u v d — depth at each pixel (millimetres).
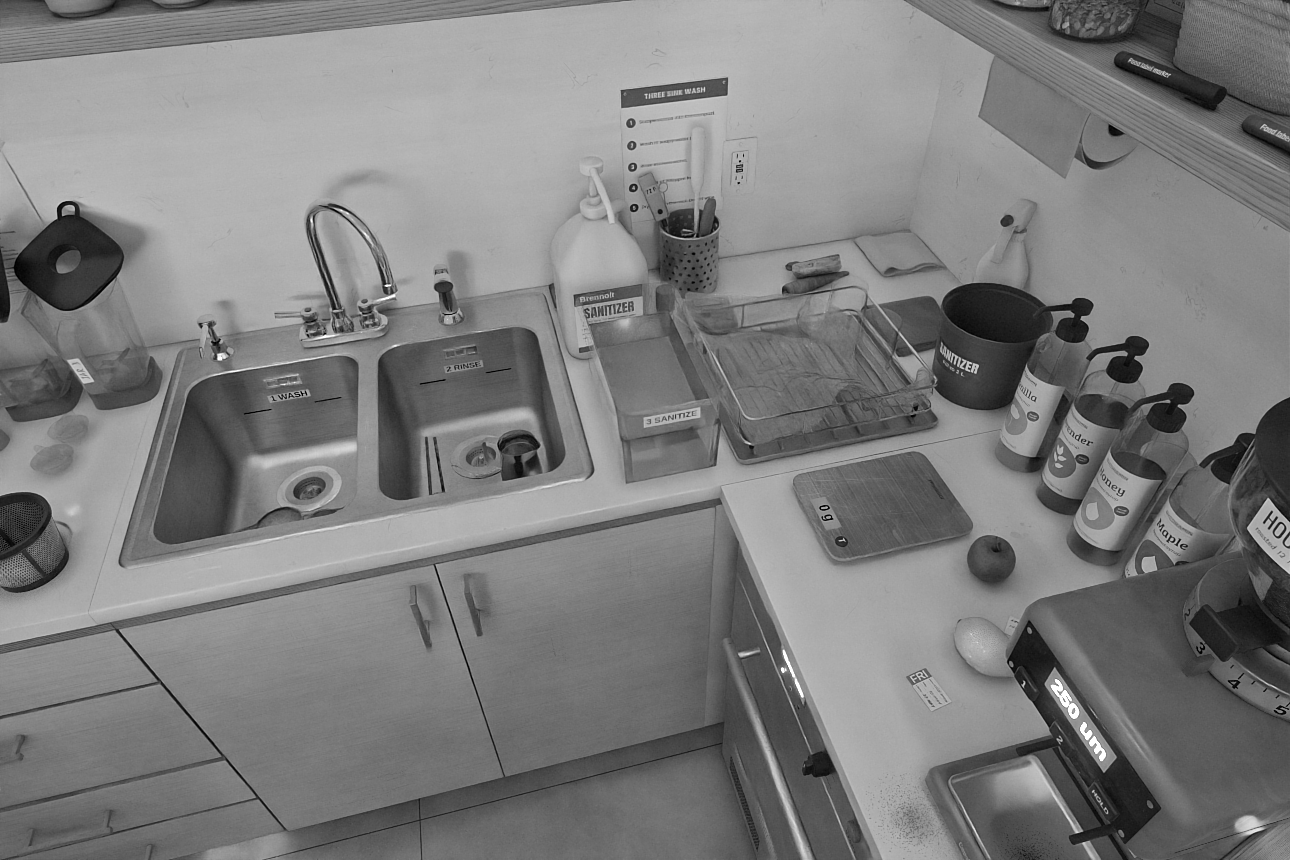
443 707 1503
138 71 1233
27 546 1076
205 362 1494
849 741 940
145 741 1352
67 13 1023
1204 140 719
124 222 1375
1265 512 510
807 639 1040
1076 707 618
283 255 1481
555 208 1550
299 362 1495
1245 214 1003
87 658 1185
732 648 1287
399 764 1602
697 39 1403
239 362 1491
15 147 1261
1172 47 865
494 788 1829
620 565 1346
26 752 1296
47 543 1112
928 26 1488
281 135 1343
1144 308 1185
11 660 1150
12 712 1224
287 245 1471
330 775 1567
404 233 1510
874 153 1638
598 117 1452
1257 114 735
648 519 1284
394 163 1419
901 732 947
